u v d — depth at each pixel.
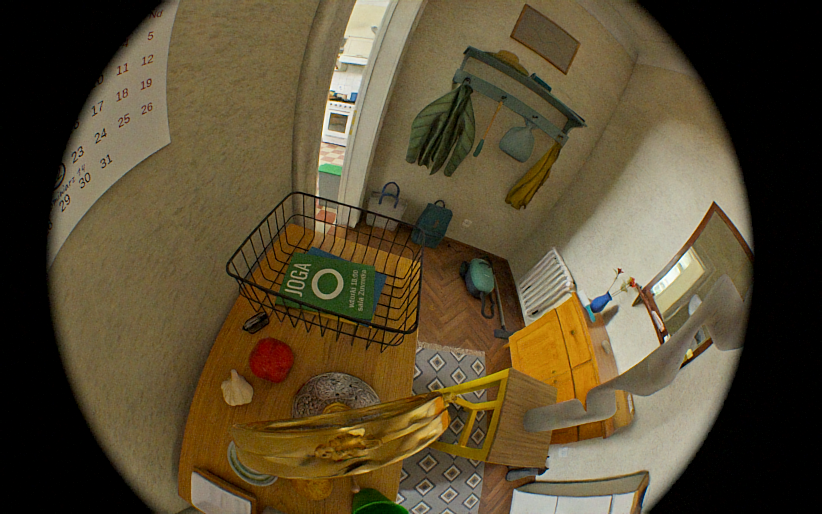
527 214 1.840
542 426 0.385
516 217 1.895
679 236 0.358
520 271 2.040
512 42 0.716
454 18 0.669
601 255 1.039
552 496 0.352
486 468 0.790
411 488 0.654
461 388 0.829
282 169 0.412
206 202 0.211
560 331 0.961
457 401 0.998
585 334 0.774
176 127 0.098
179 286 0.183
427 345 1.356
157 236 0.127
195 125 0.126
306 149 0.435
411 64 1.027
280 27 0.131
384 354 0.379
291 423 0.135
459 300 1.722
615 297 0.841
